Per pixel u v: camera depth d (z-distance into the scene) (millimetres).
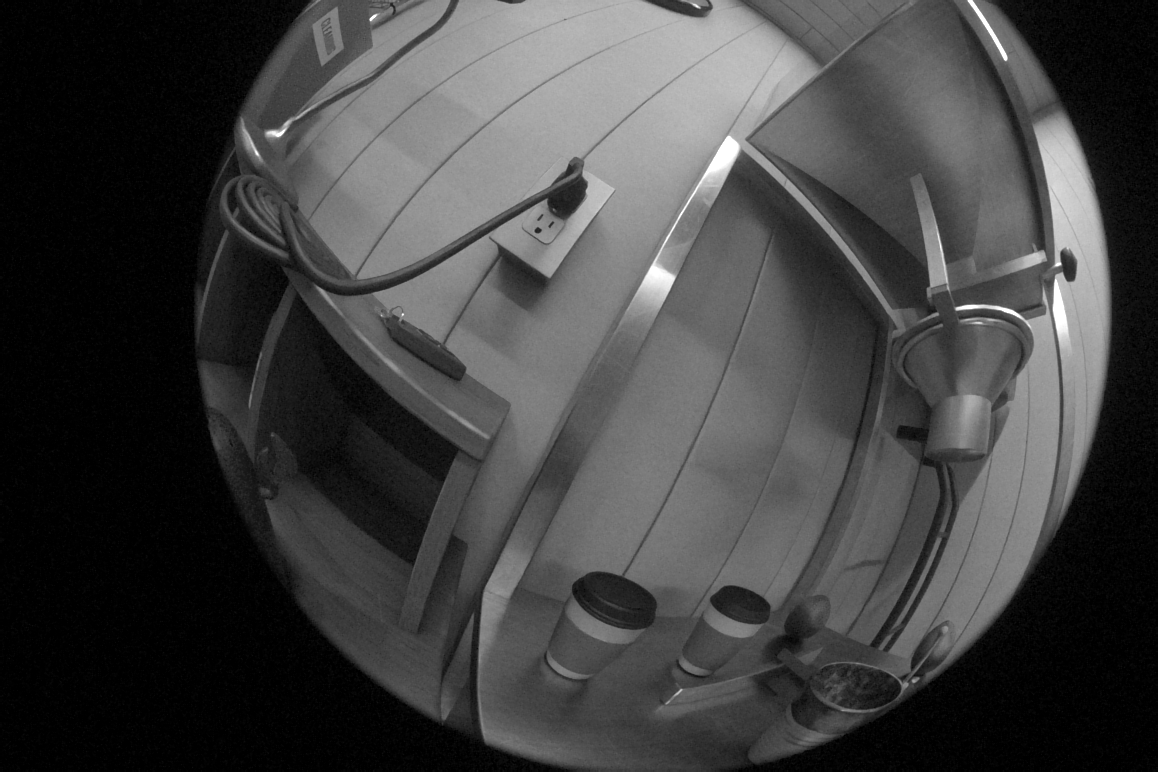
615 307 312
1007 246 154
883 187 246
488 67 298
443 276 245
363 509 117
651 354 318
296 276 68
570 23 381
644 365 313
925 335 174
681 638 194
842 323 477
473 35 294
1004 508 221
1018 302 123
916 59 132
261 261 76
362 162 207
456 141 267
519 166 297
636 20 459
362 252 204
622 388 298
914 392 620
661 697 86
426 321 230
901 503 536
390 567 88
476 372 244
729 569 297
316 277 65
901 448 545
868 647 132
